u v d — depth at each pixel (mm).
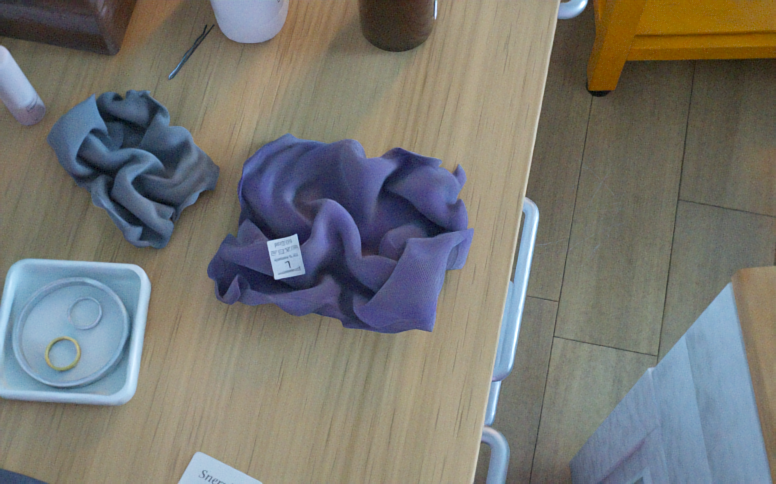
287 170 696
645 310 1505
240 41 739
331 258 672
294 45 743
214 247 692
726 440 752
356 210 690
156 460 645
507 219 697
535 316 1504
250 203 690
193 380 662
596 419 1452
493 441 720
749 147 1591
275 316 675
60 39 731
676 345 861
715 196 1564
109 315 673
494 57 738
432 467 642
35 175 711
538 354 1484
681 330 1494
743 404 709
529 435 1446
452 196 691
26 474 643
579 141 1597
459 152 714
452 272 684
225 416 654
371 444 647
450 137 718
